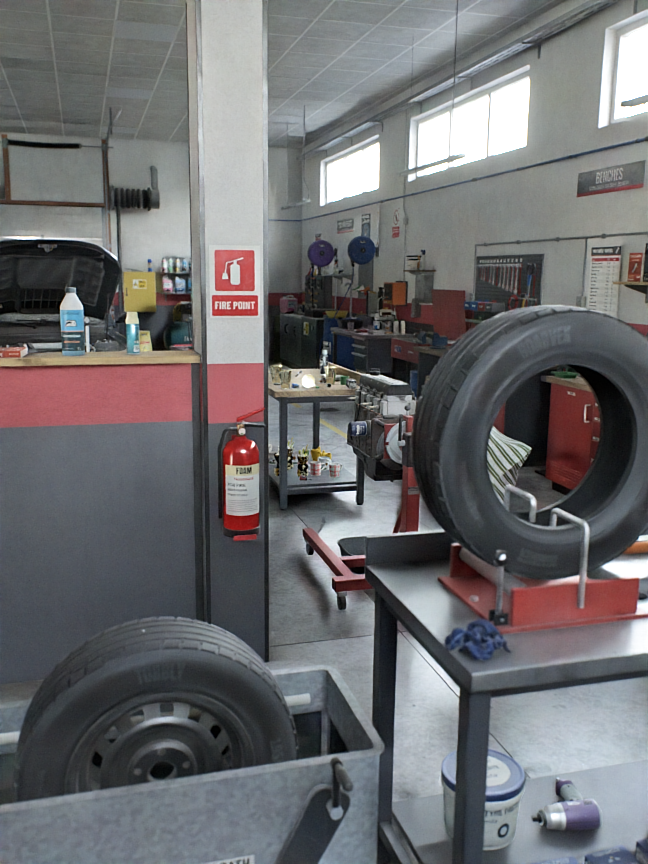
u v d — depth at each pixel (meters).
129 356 3.265
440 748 2.975
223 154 3.179
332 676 2.184
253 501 3.295
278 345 15.839
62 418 3.276
